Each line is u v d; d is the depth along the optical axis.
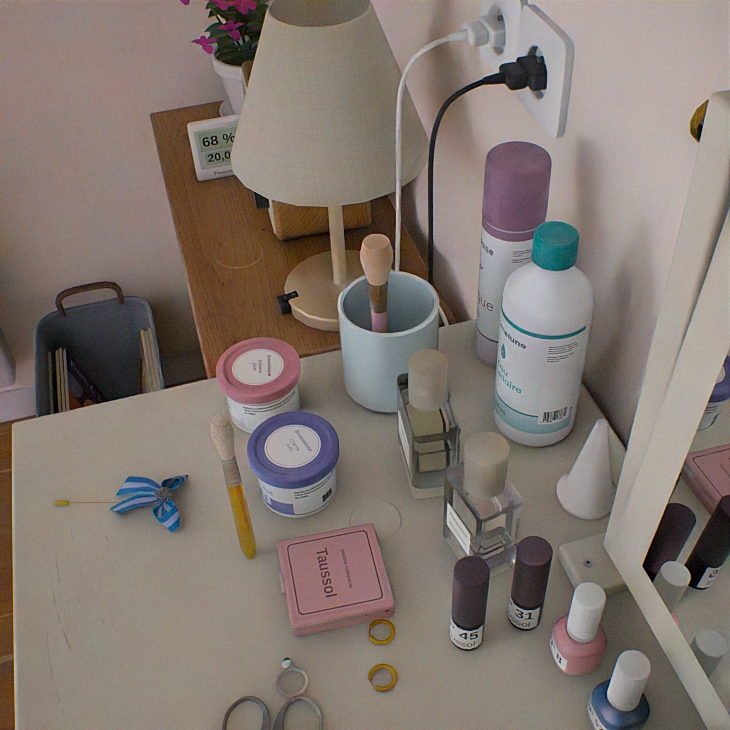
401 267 1.087
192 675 0.561
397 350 0.662
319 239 1.134
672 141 0.545
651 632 0.570
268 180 0.858
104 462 0.689
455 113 0.924
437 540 0.627
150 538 0.637
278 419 0.649
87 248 1.562
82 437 0.708
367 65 0.814
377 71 0.823
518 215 0.639
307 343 0.997
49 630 0.587
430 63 0.966
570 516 0.637
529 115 0.744
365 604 0.574
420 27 0.971
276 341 0.707
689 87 0.514
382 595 0.578
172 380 1.806
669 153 0.551
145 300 1.670
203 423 0.714
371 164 0.845
